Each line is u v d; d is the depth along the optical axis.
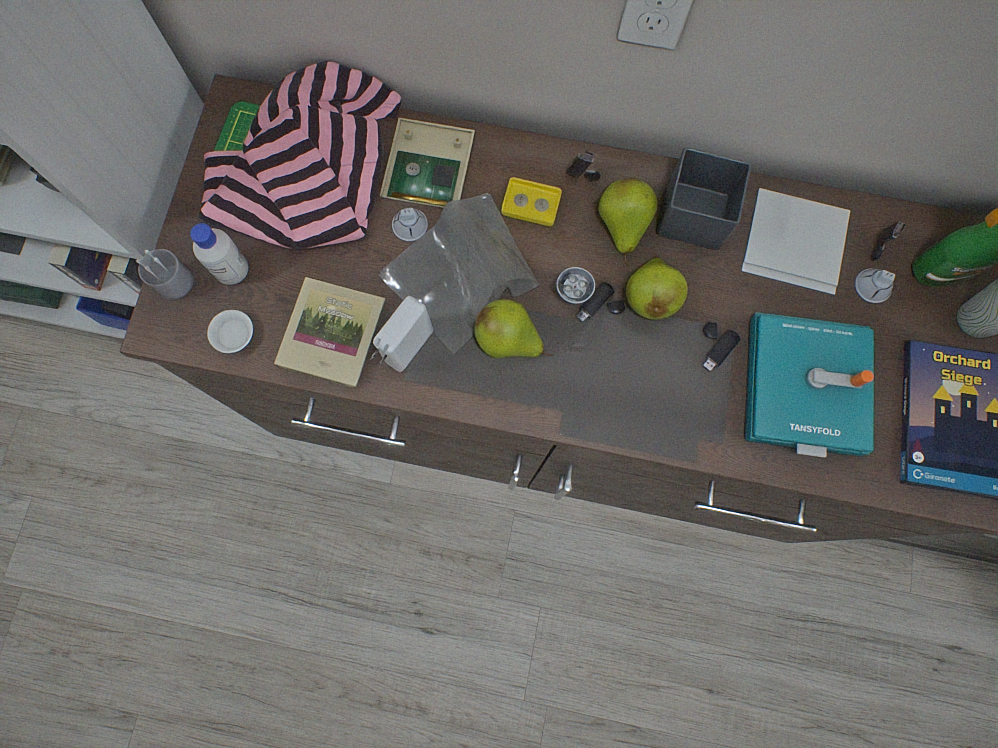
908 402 0.940
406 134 1.039
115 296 1.397
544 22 0.870
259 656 1.631
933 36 0.772
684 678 1.617
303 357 0.955
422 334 0.939
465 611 1.653
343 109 1.056
